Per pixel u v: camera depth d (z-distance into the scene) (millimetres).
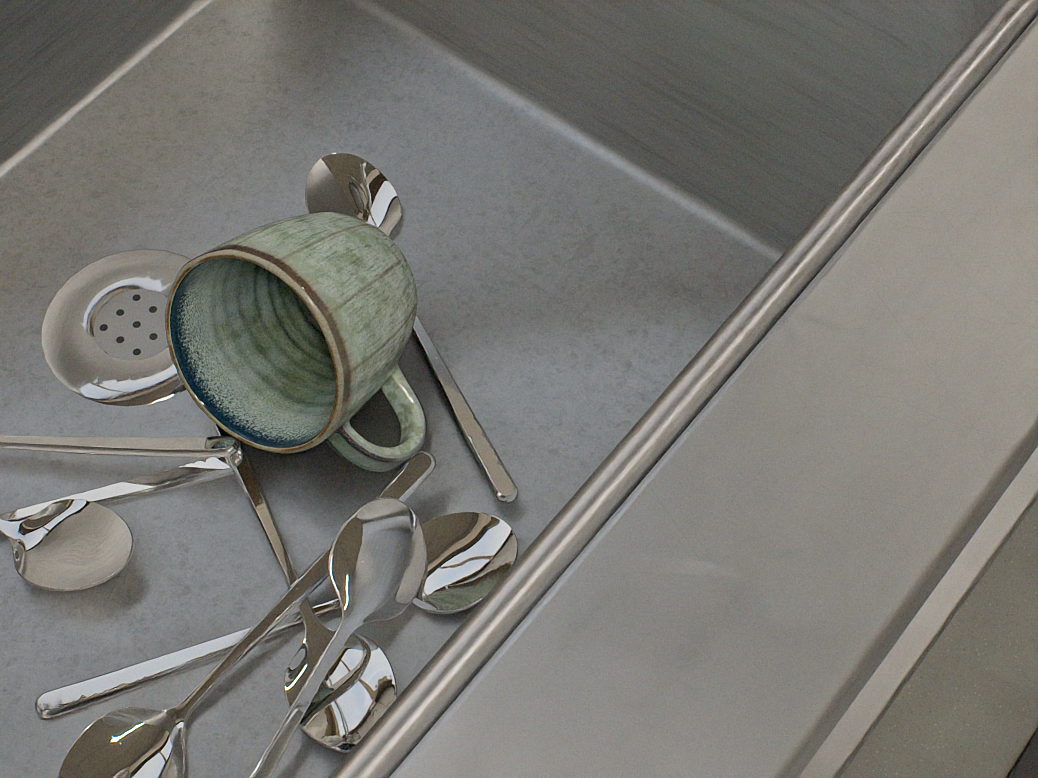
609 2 768
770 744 420
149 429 762
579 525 451
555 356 783
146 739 686
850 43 690
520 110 858
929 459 461
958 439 465
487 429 763
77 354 780
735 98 758
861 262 495
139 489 742
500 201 828
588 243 816
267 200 828
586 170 839
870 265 494
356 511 707
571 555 449
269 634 708
